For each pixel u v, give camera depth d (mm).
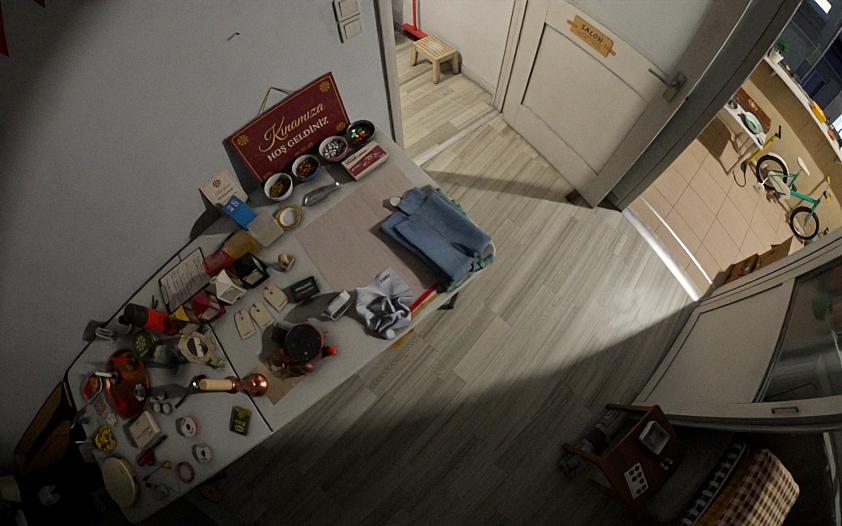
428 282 1020
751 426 652
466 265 992
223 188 1048
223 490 1430
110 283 936
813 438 551
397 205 1091
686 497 838
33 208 517
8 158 373
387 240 1068
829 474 419
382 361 1661
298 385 933
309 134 1113
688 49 790
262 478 1464
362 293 977
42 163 477
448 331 1698
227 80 771
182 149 831
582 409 1528
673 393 1238
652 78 1021
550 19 1249
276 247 1077
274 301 1016
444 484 1446
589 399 1542
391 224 1066
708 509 743
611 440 1453
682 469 968
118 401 904
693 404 1020
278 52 811
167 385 931
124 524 1275
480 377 1616
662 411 1090
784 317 776
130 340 983
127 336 988
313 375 942
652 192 1919
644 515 977
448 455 1496
